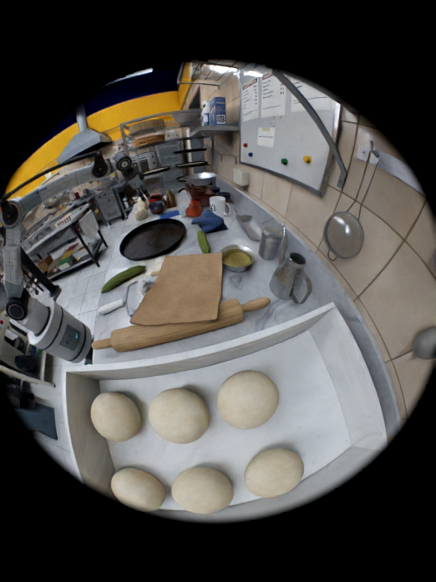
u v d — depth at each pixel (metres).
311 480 0.092
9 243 0.185
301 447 0.167
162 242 0.605
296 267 0.333
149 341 0.309
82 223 1.383
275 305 0.403
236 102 0.360
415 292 0.111
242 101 0.317
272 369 0.291
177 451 0.185
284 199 0.465
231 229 0.643
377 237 0.184
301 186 0.346
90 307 1.479
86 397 0.201
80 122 0.841
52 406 0.674
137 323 0.311
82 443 0.112
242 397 0.202
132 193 2.980
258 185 0.590
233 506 0.082
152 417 0.185
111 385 0.266
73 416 0.137
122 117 1.322
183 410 0.192
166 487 0.118
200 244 0.518
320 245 0.377
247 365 0.302
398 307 0.156
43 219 1.957
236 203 0.819
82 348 0.628
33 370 0.702
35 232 1.840
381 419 0.088
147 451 0.177
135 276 0.492
